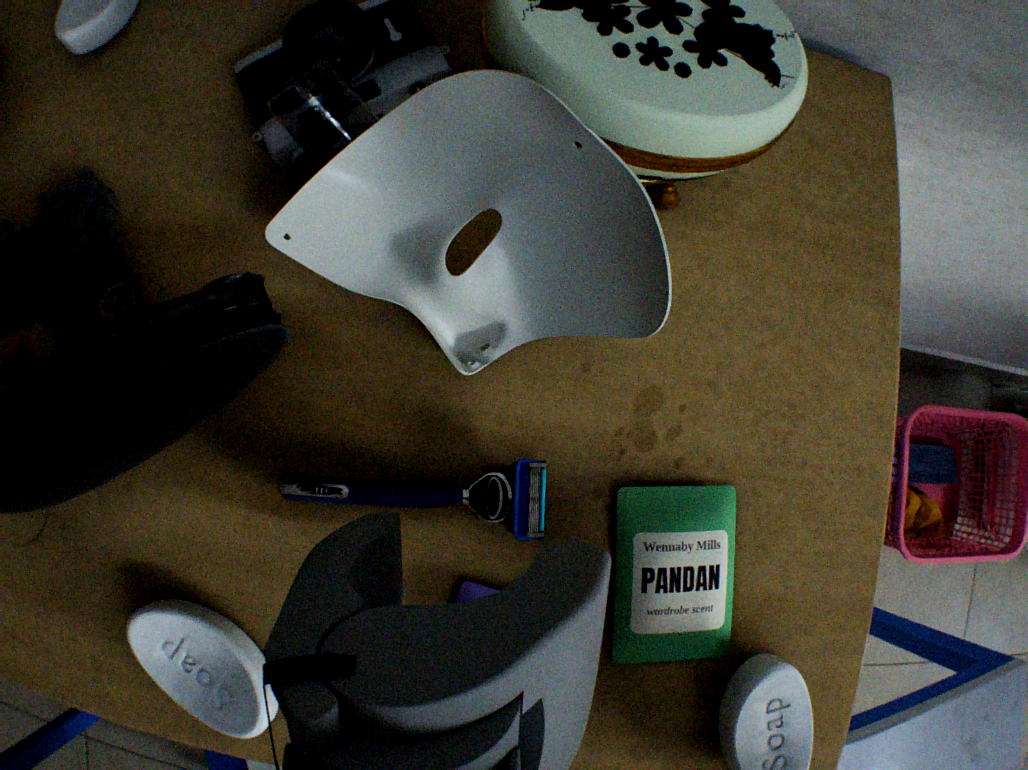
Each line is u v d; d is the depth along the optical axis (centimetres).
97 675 30.2
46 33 34.1
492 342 33.1
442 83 26.1
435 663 15.0
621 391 34.7
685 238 36.0
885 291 36.9
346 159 28.9
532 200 29.8
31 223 29.6
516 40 24.2
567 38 23.9
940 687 42.4
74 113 33.7
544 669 16.4
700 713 33.0
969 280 77.5
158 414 27.5
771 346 35.7
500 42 25.0
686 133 24.7
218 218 33.8
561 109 25.0
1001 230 60.4
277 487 31.6
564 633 16.9
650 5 24.3
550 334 32.4
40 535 30.8
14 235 29.3
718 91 24.2
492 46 25.9
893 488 124.8
